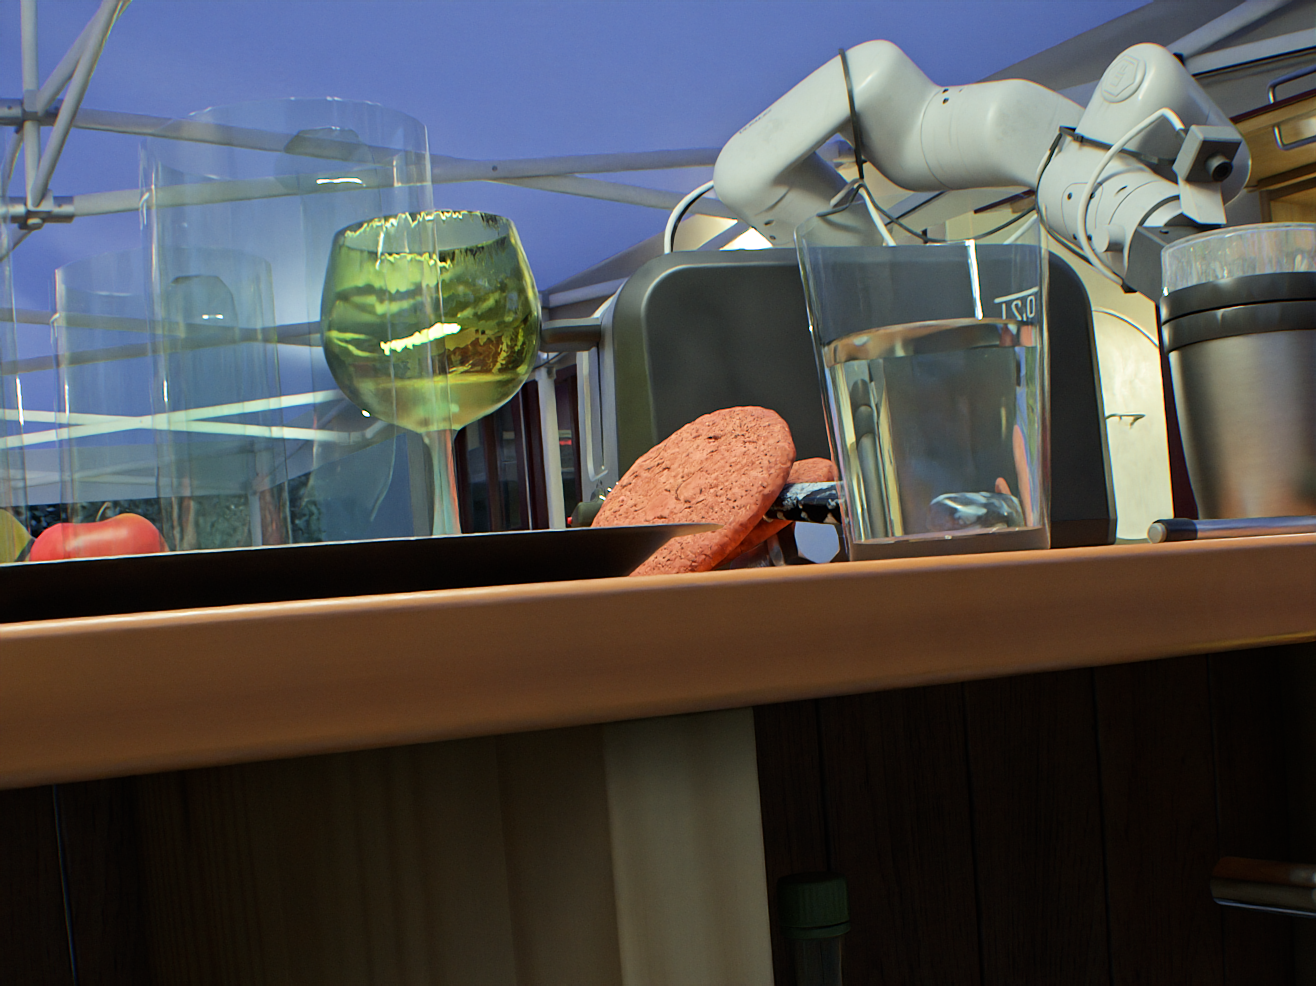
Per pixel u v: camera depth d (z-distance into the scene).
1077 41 3.498
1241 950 1.265
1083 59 3.504
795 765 1.072
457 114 4.439
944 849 1.128
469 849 0.460
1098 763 1.197
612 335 0.872
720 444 0.685
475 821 0.455
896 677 0.396
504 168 3.696
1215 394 0.866
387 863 0.521
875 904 1.101
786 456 0.657
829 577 0.388
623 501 0.706
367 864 0.538
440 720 0.343
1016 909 1.158
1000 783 1.151
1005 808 1.153
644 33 3.827
